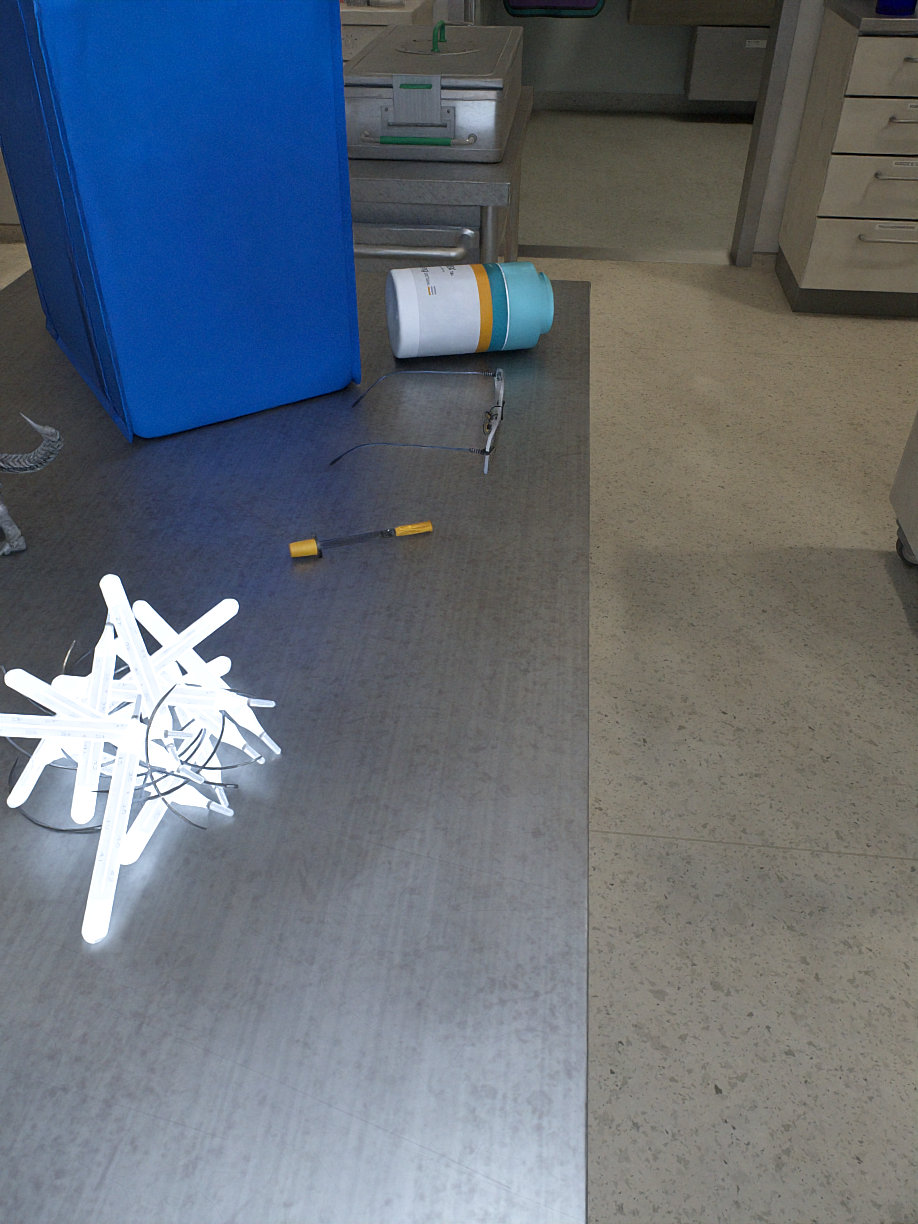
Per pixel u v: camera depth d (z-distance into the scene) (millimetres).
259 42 685
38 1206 351
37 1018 407
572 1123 374
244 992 416
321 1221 347
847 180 3040
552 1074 389
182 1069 390
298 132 734
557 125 5648
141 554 673
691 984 1393
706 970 1411
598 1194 1177
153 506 722
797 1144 1222
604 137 5419
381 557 670
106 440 801
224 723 514
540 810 495
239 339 798
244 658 587
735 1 5183
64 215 713
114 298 725
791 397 2874
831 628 2027
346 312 835
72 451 787
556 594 638
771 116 3433
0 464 636
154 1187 356
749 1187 1183
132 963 427
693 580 2158
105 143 668
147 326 750
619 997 1378
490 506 722
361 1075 388
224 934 439
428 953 431
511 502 727
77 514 713
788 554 2238
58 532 694
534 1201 352
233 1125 373
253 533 693
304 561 667
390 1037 401
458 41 1845
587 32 5713
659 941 1448
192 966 426
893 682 1897
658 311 3401
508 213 2313
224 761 521
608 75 5839
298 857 472
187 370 787
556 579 651
